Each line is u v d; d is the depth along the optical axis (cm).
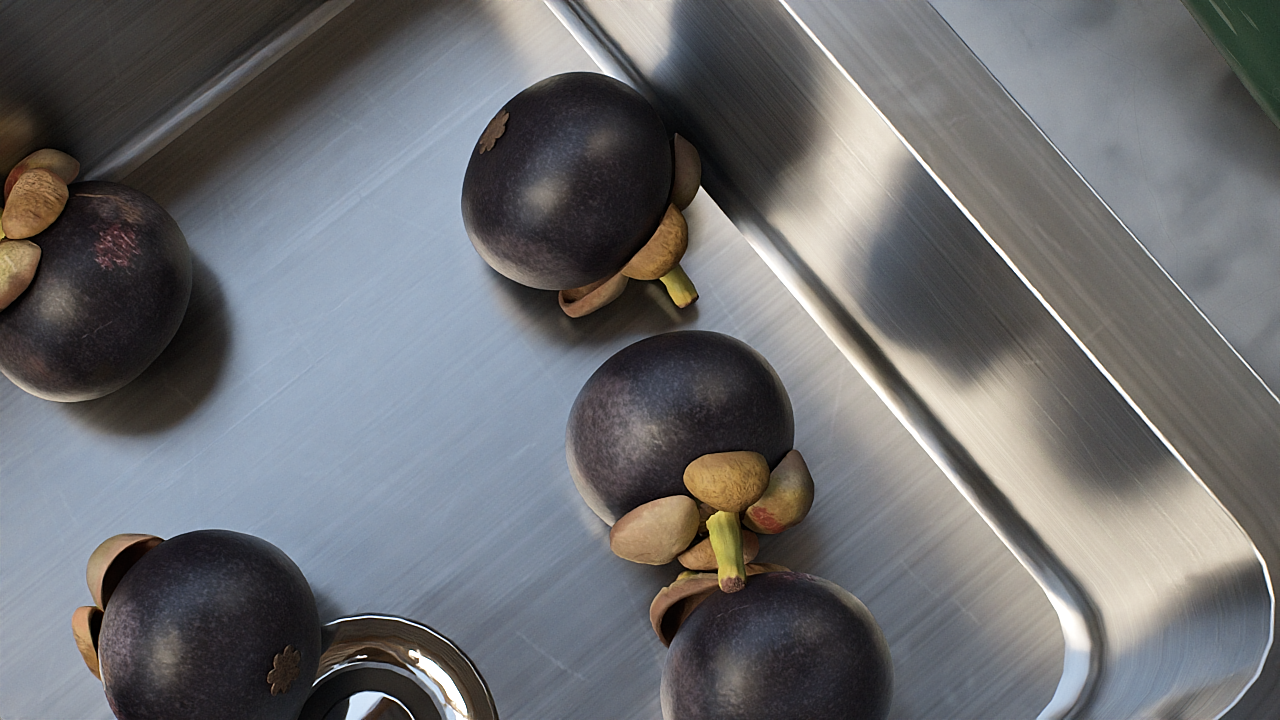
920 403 67.3
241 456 67.7
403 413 67.9
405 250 68.8
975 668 66.5
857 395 67.9
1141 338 53.2
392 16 70.1
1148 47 54.7
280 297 68.6
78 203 63.8
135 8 62.9
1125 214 54.0
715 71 62.7
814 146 59.9
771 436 63.1
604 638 66.7
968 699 66.3
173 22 65.0
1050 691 66.4
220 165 69.3
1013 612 66.8
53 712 66.4
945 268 57.6
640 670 66.5
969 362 61.0
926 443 67.6
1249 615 53.6
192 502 67.5
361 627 66.7
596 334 68.3
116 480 67.6
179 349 68.3
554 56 69.9
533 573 67.1
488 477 67.6
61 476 67.7
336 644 66.6
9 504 67.5
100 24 62.4
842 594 62.1
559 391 68.0
